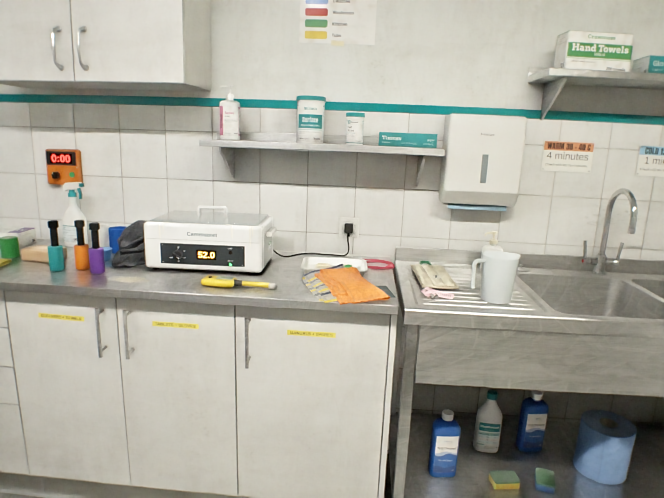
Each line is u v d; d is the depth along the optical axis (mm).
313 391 1587
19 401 1677
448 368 1501
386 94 1925
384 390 1570
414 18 1854
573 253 2010
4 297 1590
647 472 1818
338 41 1889
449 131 1812
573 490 1714
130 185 2071
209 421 1640
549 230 1995
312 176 2011
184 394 1623
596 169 1927
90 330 1593
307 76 1930
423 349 1492
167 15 1617
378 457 1628
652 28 1802
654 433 2077
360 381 1568
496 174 1833
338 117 1950
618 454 1714
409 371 1529
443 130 1934
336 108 1942
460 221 2012
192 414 1638
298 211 2048
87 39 1652
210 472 1687
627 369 1463
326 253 2074
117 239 1904
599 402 2153
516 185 1837
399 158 1970
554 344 1461
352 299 1472
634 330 1428
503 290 1541
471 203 1899
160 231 1689
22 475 1828
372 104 1929
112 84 1776
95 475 1725
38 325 1602
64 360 1625
